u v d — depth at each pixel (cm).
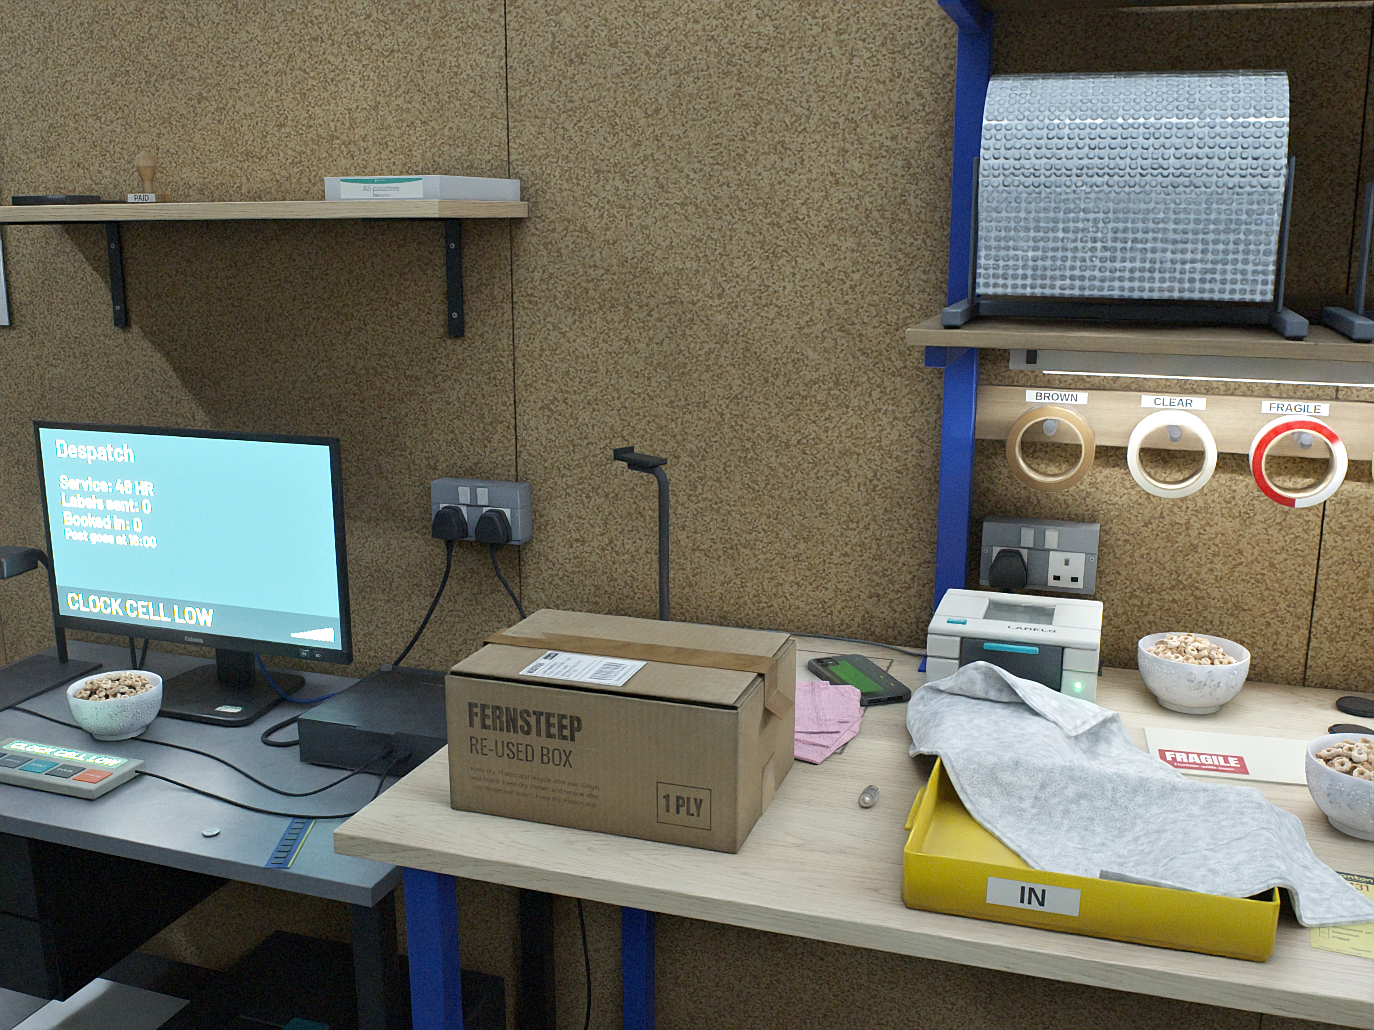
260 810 163.0
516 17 179.5
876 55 165.3
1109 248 133.5
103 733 182.8
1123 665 171.8
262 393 206.1
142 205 175.0
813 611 184.2
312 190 195.5
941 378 171.5
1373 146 149.5
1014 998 187.0
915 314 170.8
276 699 198.4
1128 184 131.5
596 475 190.5
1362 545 159.1
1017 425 157.2
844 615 182.8
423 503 200.9
